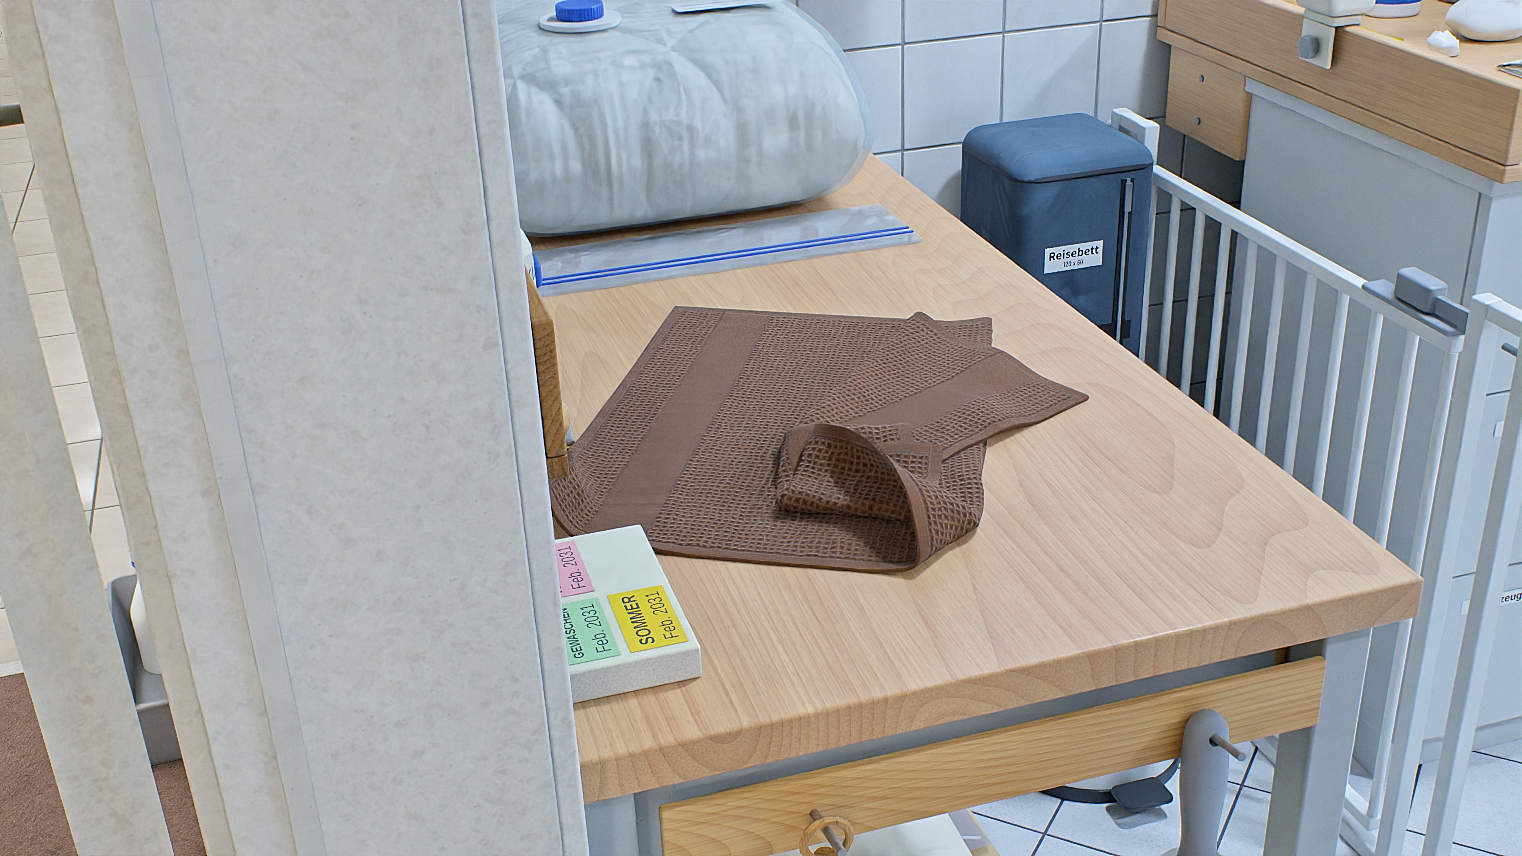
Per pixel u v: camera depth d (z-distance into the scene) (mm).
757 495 1119
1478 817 2069
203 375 643
